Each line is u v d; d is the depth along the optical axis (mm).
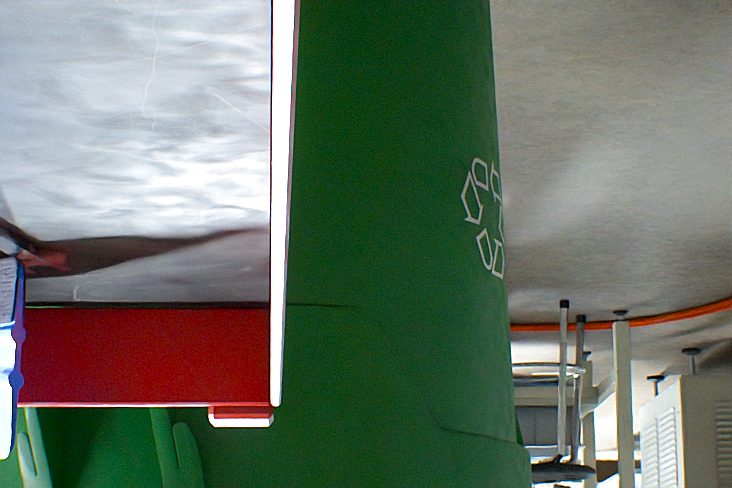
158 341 767
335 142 2060
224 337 769
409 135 2109
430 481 2002
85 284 725
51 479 1971
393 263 2057
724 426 5778
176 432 1911
